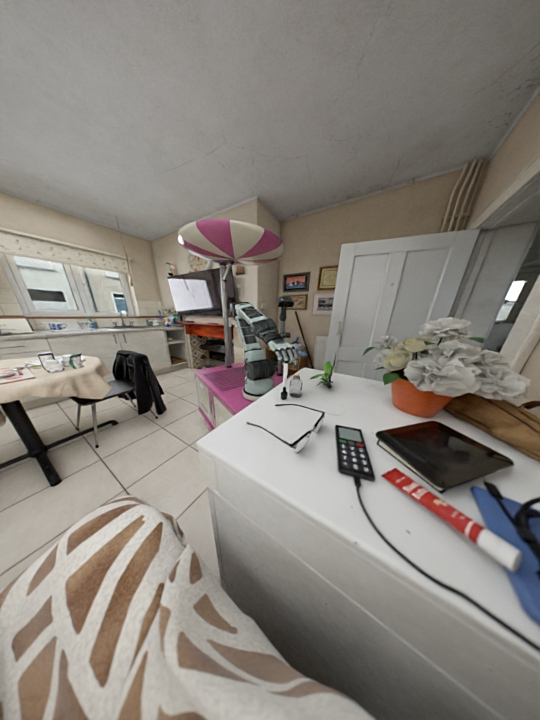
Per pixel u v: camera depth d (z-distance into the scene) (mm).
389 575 182
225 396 911
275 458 302
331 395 545
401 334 1347
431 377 353
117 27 629
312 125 941
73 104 867
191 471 977
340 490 249
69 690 229
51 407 1591
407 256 1195
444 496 243
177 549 361
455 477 250
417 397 411
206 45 667
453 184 1215
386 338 546
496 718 162
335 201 1562
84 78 769
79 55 700
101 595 288
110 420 1339
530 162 680
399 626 194
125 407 1616
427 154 1095
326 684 332
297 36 641
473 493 241
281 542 275
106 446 1145
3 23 625
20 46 679
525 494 248
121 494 847
